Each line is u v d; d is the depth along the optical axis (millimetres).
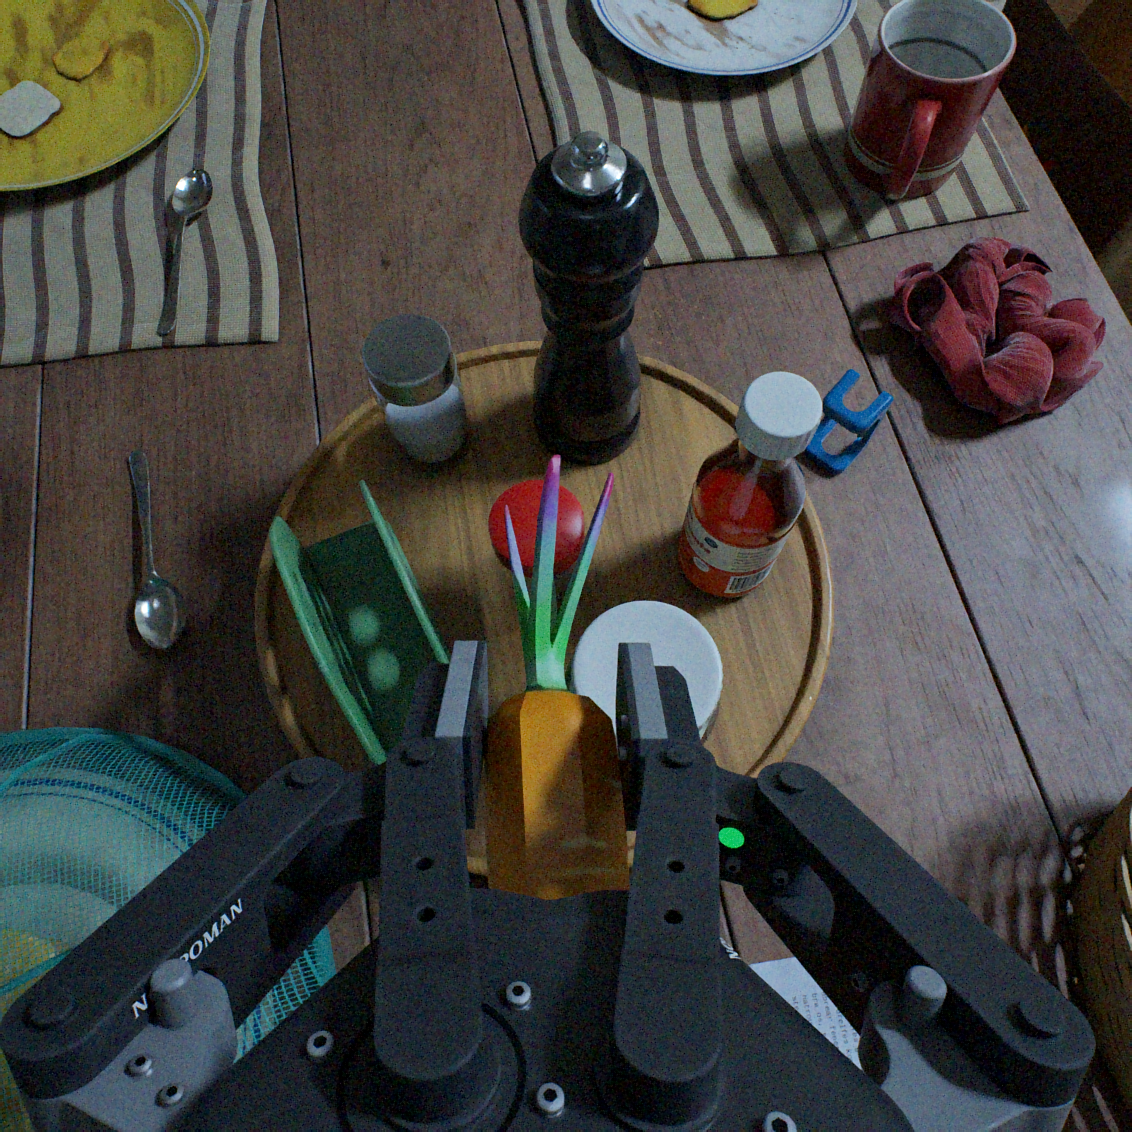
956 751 448
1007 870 425
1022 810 435
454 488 480
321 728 429
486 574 459
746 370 542
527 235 344
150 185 613
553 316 385
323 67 658
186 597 492
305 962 416
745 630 444
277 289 572
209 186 601
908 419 525
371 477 484
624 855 174
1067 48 685
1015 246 547
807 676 430
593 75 643
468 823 167
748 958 412
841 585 485
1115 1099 386
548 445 480
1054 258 570
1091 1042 104
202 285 575
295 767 148
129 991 109
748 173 603
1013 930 414
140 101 639
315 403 542
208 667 475
